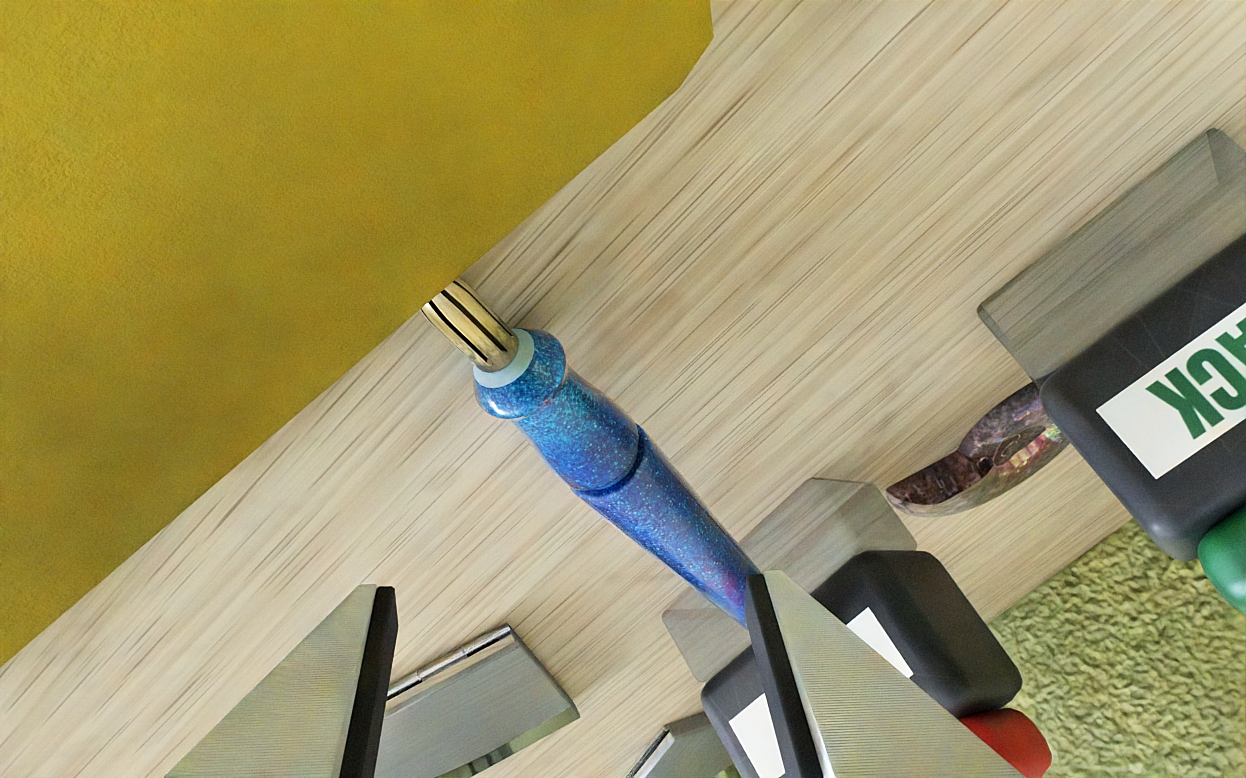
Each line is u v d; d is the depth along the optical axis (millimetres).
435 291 106
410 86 86
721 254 181
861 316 216
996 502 335
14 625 115
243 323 97
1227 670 398
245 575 191
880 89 167
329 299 100
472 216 100
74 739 207
